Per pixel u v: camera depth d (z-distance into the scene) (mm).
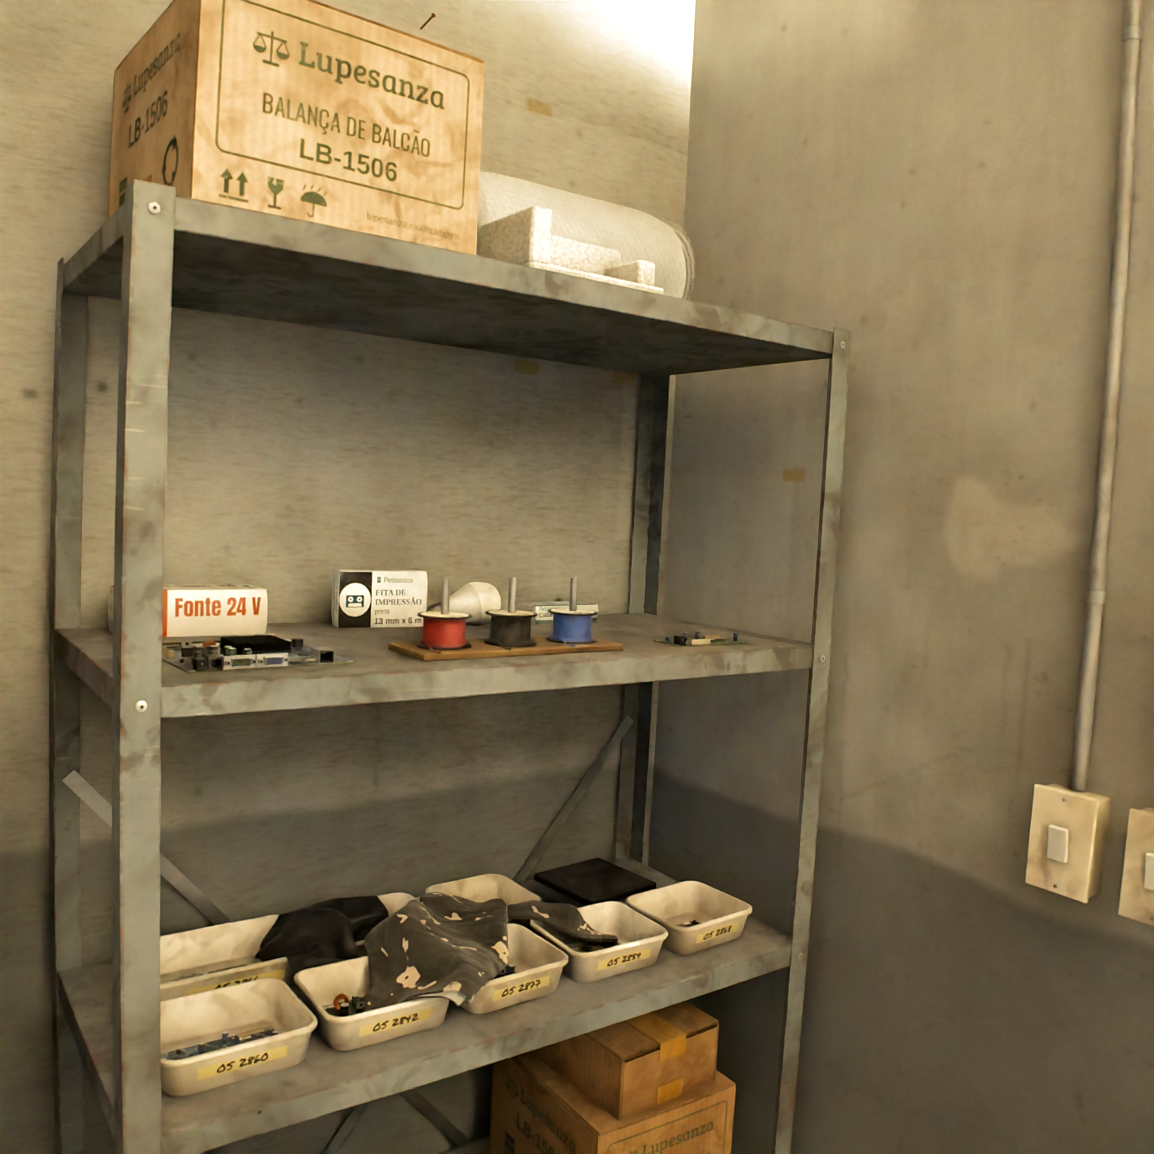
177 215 841
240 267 976
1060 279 1153
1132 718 1089
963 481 1260
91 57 1142
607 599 1658
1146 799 1075
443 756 1503
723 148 1606
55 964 1168
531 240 1135
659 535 1659
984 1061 1230
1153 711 1070
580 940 1369
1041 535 1176
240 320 1274
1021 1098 1189
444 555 1475
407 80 1000
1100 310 1116
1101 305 1115
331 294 1094
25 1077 1195
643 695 1693
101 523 1198
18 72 1100
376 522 1408
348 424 1371
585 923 1370
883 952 1357
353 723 1414
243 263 958
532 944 1281
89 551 1193
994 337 1224
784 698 1505
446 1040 1097
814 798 1381
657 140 1636
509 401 1517
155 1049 885
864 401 1385
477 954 1183
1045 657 1172
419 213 1023
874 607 1372
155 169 967
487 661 1096
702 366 1510
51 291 1143
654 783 1748
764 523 1538
